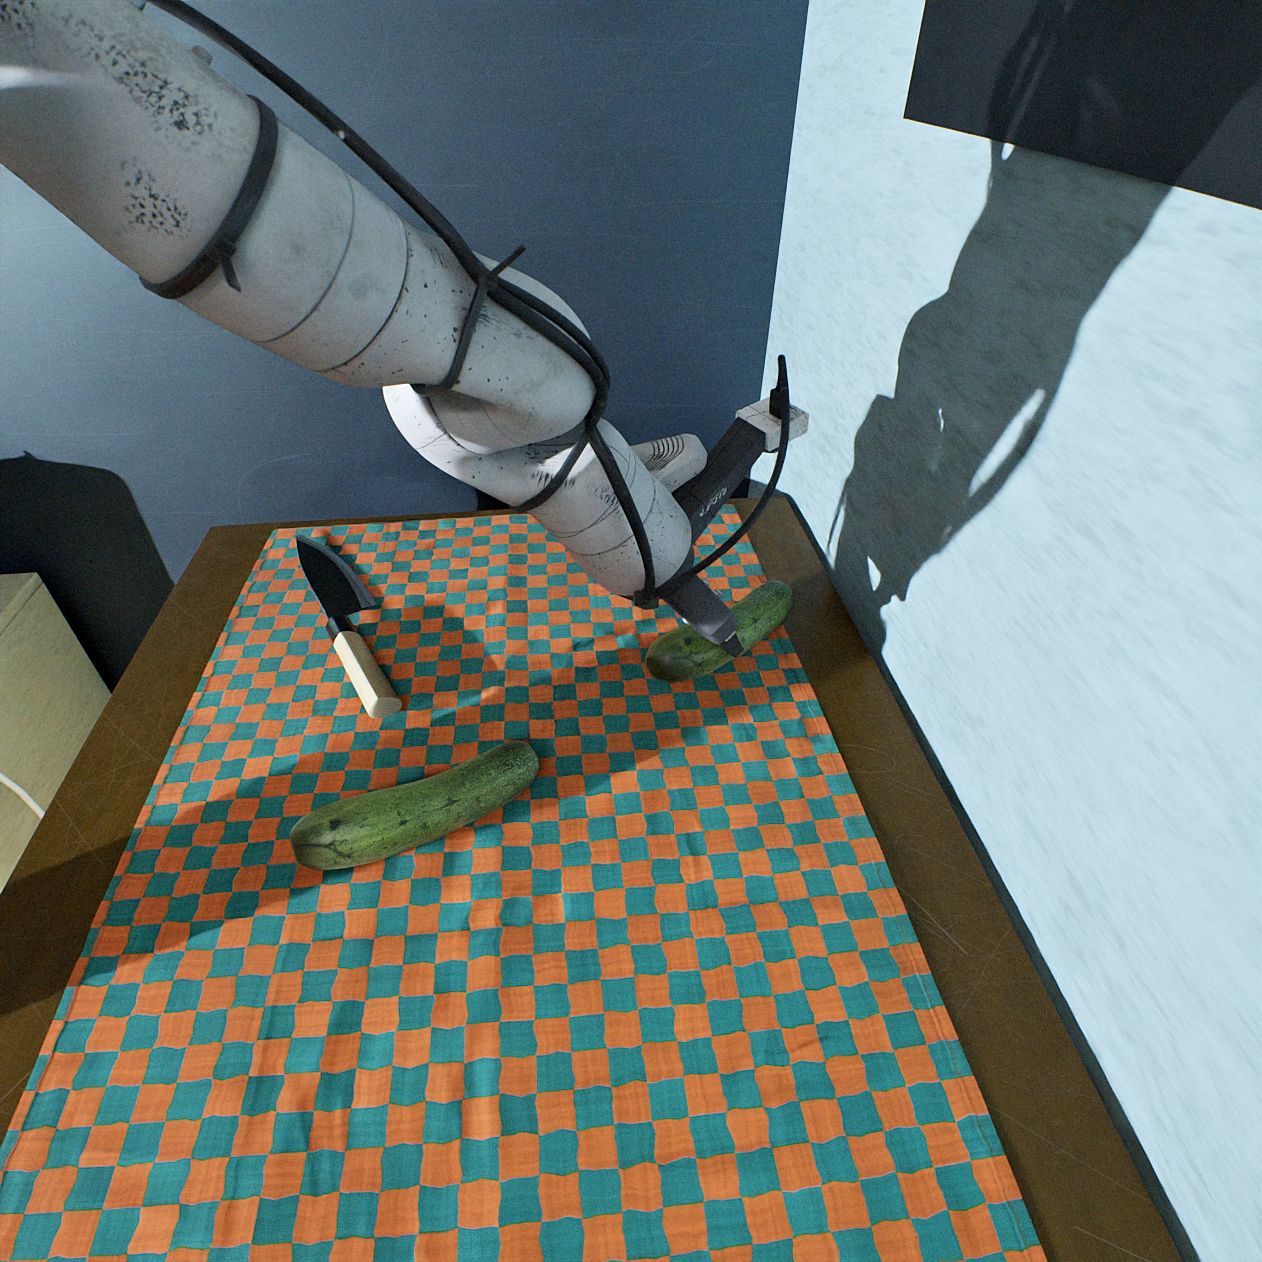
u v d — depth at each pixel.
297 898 0.456
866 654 0.642
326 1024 0.397
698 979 0.421
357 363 0.272
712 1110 0.368
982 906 0.458
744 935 0.441
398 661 0.628
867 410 0.638
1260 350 0.272
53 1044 0.383
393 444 0.945
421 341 0.277
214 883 0.462
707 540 0.777
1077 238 0.366
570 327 0.317
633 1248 0.322
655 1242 0.324
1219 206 0.282
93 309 0.793
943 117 0.473
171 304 0.801
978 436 0.473
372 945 0.434
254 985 0.412
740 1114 0.366
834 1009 0.408
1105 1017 0.381
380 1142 0.354
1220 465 0.295
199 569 0.734
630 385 0.928
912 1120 0.363
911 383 0.556
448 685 0.607
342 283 0.241
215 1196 0.332
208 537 0.779
